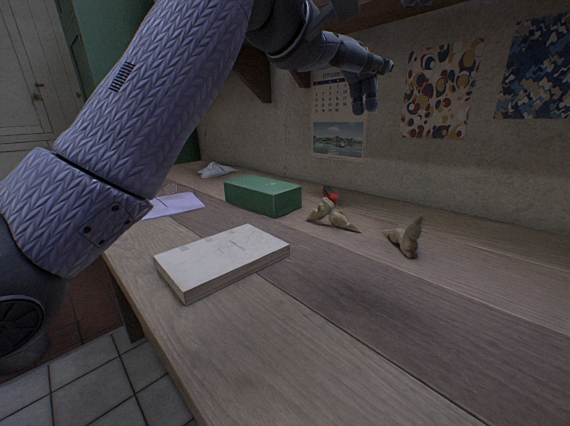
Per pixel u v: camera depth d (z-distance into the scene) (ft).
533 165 1.784
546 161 1.733
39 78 6.424
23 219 0.481
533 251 1.571
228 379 0.886
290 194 2.262
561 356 0.920
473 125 1.963
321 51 0.898
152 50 0.572
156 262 1.510
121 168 0.558
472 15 1.801
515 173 1.863
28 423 3.572
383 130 2.472
